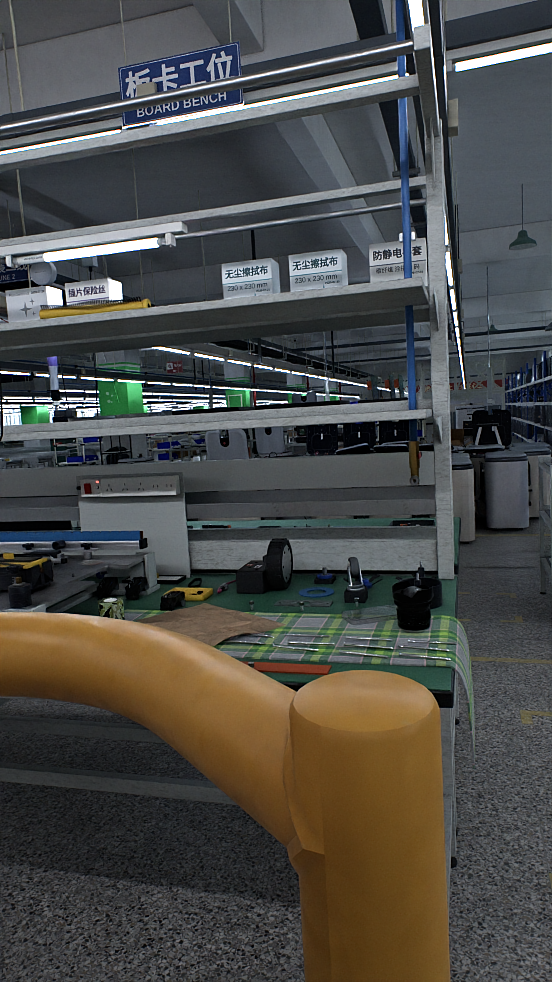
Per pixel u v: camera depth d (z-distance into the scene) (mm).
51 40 5734
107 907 1755
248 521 2795
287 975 1511
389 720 330
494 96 7297
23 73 5839
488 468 6468
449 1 4887
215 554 1928
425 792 336
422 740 332
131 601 1721
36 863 1950
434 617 1420
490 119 7873
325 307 1651
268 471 1951
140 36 5525
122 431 1677
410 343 1710
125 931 1670
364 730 326
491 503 6486
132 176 8953
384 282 1463
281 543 1722
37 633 624
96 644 589
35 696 634
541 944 1559
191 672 495
